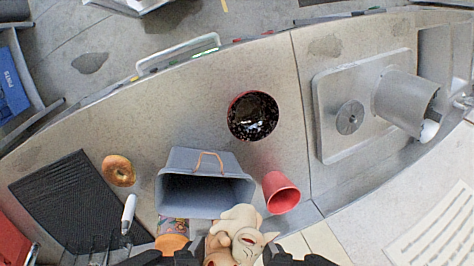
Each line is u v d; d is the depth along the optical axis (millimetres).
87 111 400
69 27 948
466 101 667
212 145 509
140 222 580
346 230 547
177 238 461
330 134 570
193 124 474
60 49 987
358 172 701
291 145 562
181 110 453
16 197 425
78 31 979
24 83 791
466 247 265
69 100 1147
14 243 430
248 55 430
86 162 438
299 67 465
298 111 519
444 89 371
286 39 429
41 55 954
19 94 757
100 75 1141
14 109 705
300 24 1178
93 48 1056
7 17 583
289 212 675
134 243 609
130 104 420
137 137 457
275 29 1260
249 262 126
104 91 1085
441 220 393
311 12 1246
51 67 1014
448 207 409
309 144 576
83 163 446
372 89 534
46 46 943
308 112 527
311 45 446
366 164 693
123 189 512
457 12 480
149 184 522
